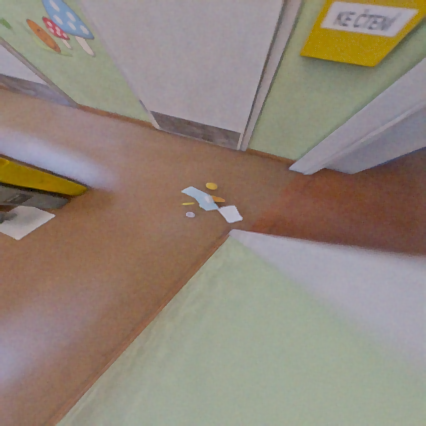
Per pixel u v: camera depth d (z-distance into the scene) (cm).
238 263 28.0
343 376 6.0
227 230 77.5
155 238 75.6
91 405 31.8
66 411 47.4
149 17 44.8
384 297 6.2
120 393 23.9
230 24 40.2
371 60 36.6
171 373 16.4
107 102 99.7
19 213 80.4
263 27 38.6
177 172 93.3
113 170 93.8
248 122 73.6
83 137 106.2
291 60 44.6
